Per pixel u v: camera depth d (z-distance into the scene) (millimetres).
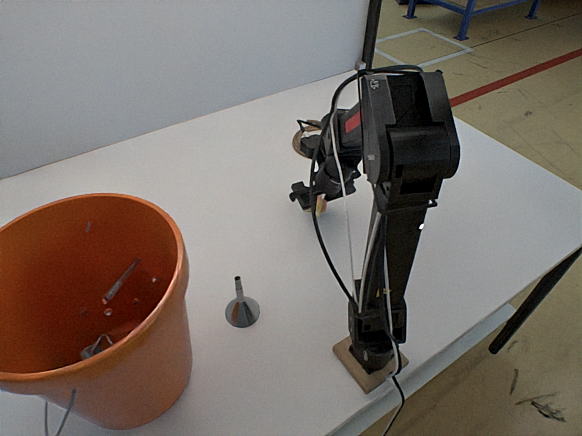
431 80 416
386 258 484
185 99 1130
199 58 1078
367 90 411
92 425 583
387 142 393
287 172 1005
